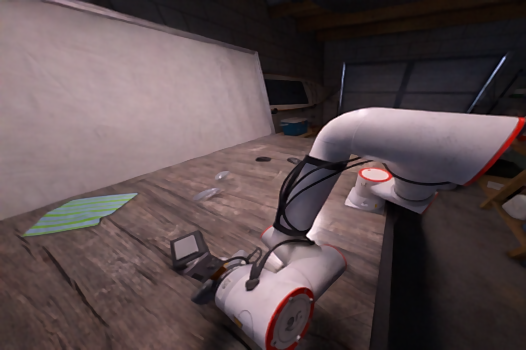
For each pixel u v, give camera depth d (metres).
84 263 0.434
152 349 0.291
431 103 3.054
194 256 0.423
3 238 0.504
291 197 0.316
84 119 0.667
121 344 0.296
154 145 0.896
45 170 0.624
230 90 1.193
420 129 0.169
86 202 0.666
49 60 0.565
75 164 0.678
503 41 2.255
